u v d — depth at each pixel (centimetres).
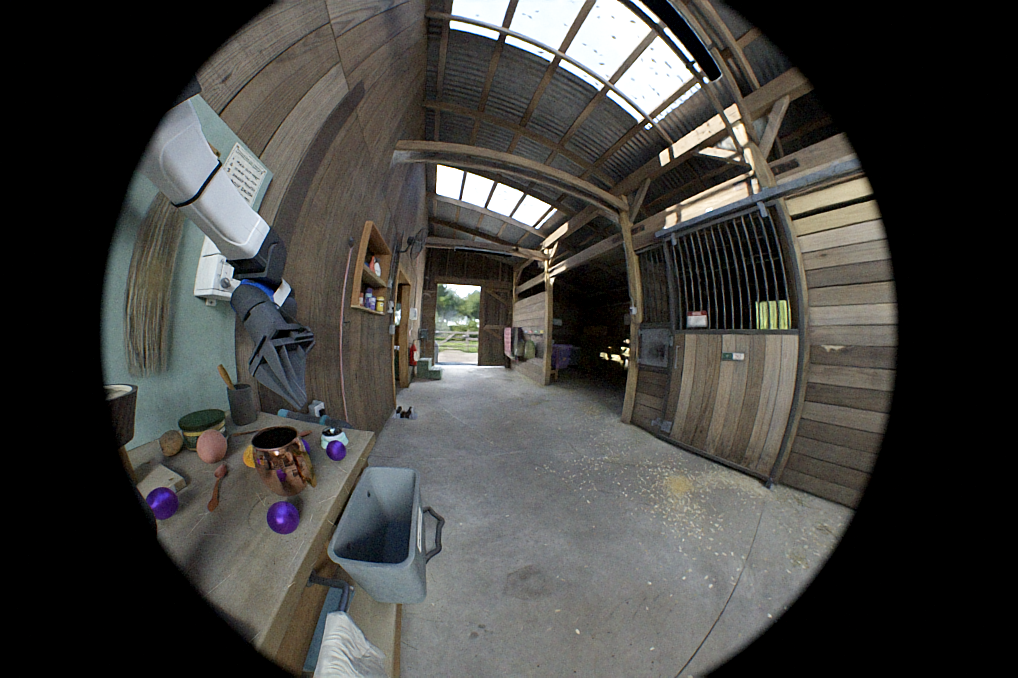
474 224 490.9
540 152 221.0
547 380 439.2
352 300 118.6
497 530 76.7
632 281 214.4
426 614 24.1
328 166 53.6
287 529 7.3
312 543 8.3
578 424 226.0
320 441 28.5
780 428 40.7
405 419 219.3
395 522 31.7
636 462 126.9
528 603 32.3
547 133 182.2
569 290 752.0
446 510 89.5
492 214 406.0
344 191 76.2
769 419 50.9
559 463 146.3
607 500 91.6
